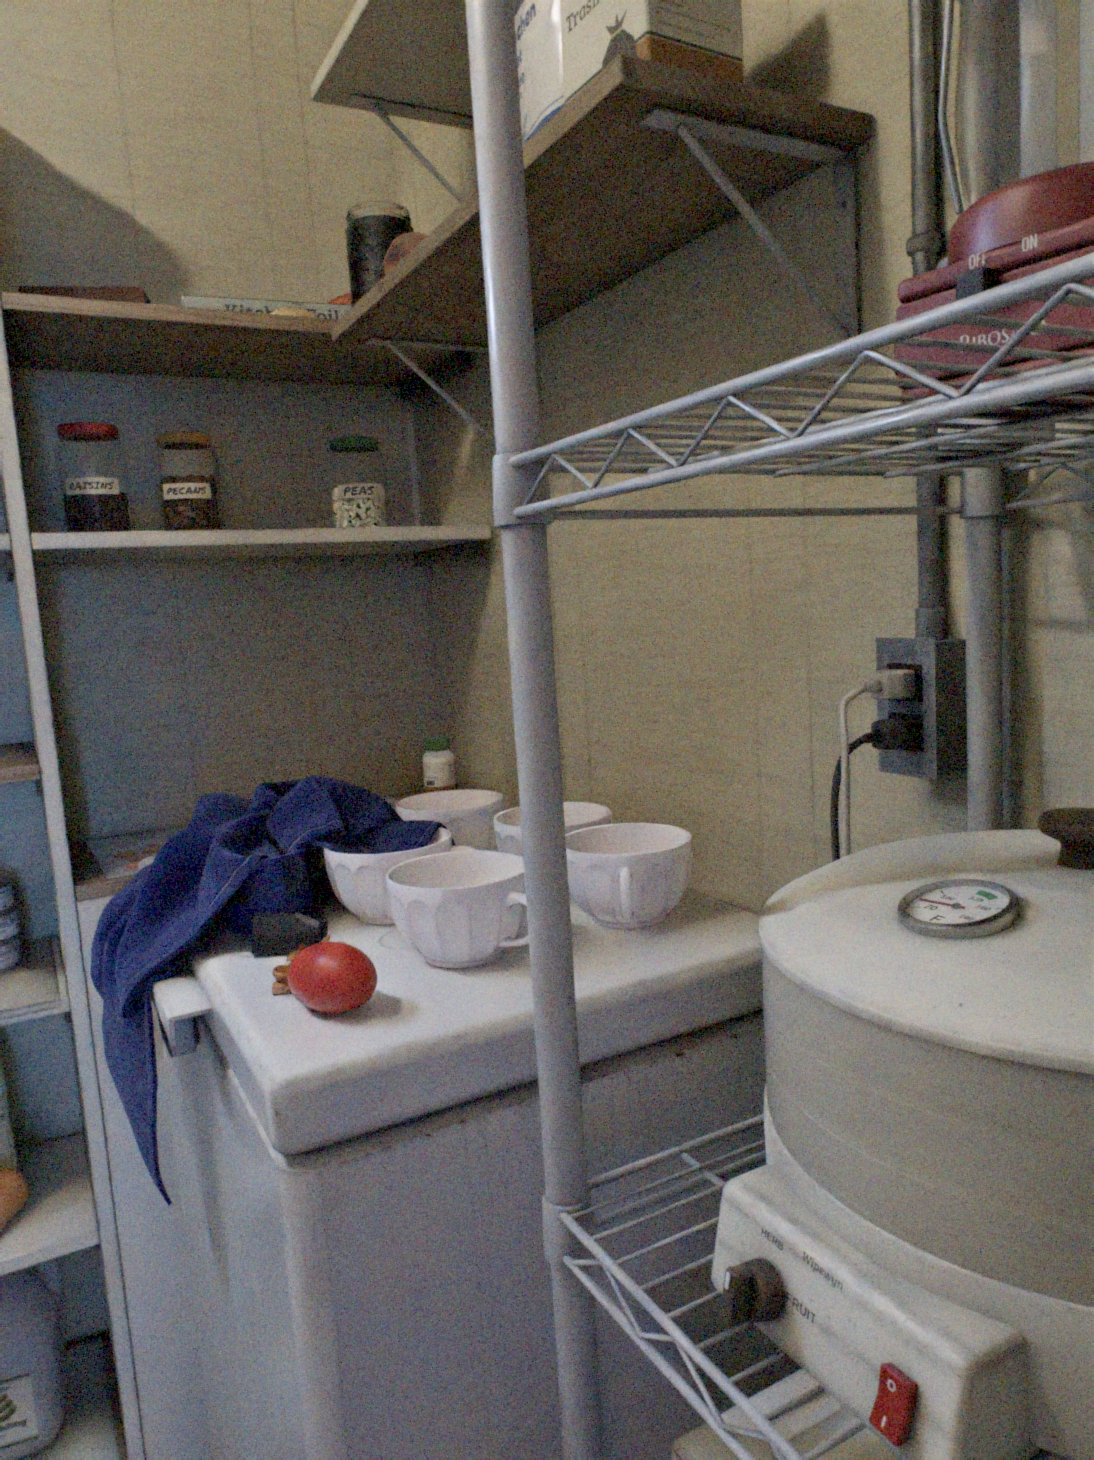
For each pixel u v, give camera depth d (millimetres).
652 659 1187
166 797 1603
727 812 1093
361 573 1727
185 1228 1290
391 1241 679
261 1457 889
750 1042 819
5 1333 1352
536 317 1273
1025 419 491
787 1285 459
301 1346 668
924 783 849
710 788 1115
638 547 1186
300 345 1413
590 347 1229
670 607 1143
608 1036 751
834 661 926
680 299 1064
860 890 519
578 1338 608
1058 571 720
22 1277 1417
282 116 1607
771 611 994
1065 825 493
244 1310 877
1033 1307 390
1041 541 729
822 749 953
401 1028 702
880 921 474
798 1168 485
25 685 1495
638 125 771
